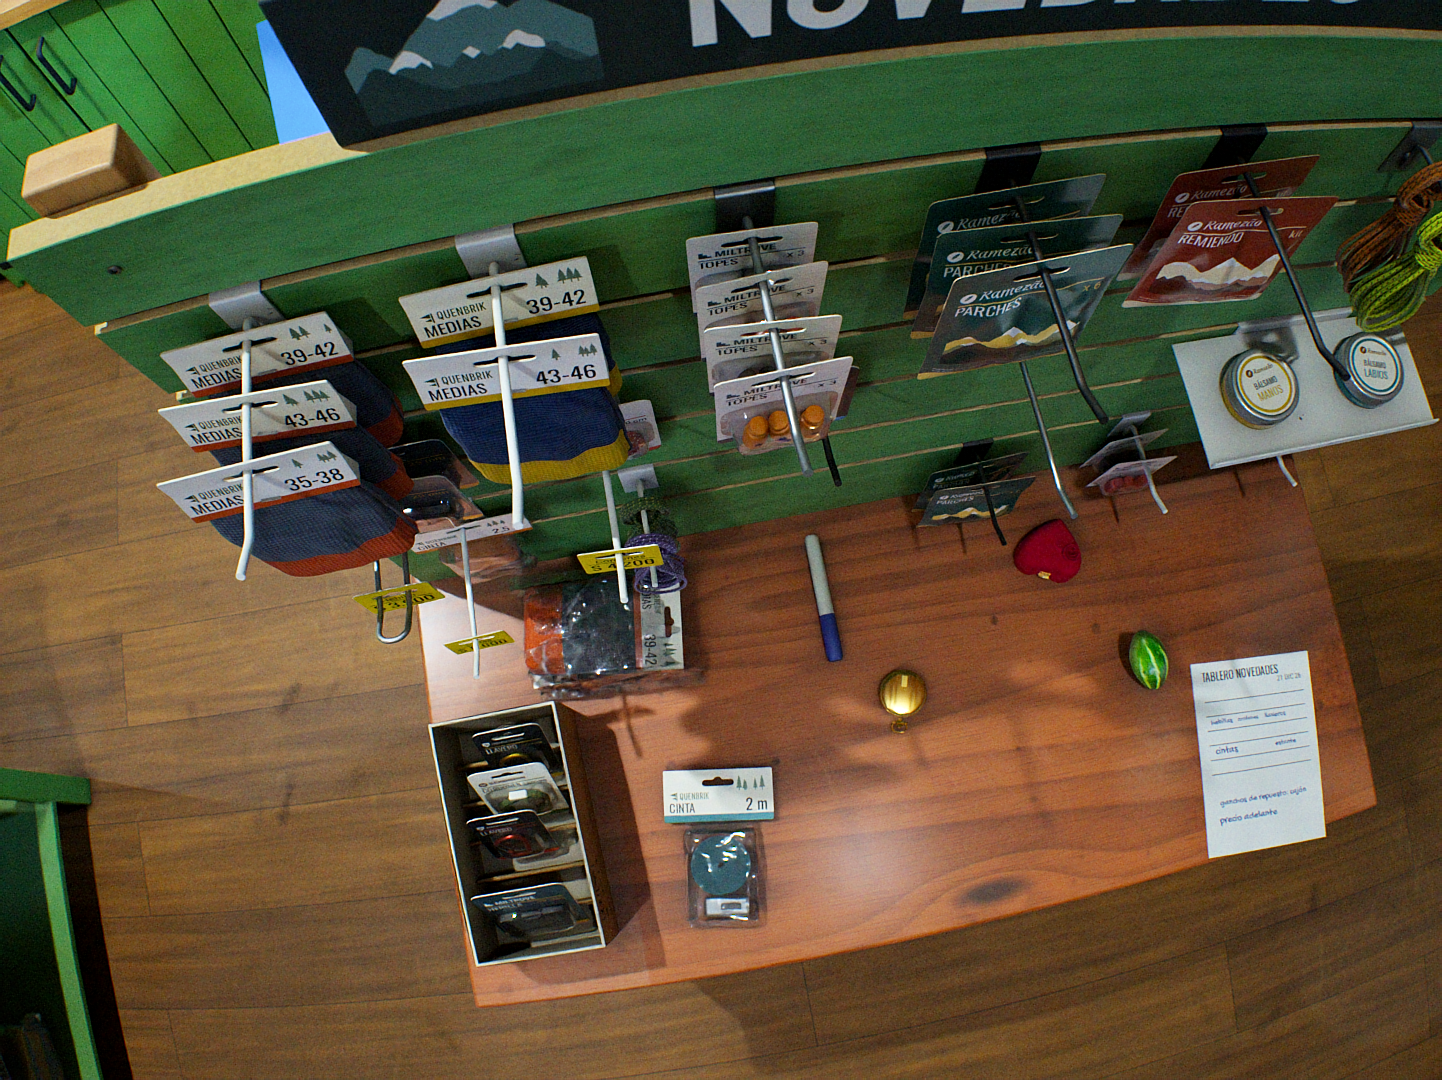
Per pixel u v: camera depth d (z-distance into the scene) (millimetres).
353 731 1911
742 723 1089
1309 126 530
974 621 1109
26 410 2120
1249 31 443
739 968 1022
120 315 508
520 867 1050
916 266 592
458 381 532
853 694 1093
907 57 440
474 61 402
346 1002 1774
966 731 1078
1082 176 557
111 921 1815
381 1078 1733
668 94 439
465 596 1135
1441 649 1870
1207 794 1048
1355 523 1949
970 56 443
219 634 1968
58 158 424
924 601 1117
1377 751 1824
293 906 1824
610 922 996
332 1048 1749
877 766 1072
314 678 1940
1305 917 1746
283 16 351
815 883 1043
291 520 560
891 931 1026
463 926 1041
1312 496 1968
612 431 608
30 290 2207
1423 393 812
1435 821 1776
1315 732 1059
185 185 437
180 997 1774
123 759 1905
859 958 1775
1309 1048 1672
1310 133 534
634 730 1091
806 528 1142
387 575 1990
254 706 1928
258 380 560
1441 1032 1650
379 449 593
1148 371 892
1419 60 463
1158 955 1748
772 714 1091
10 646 1973
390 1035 1756
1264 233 555
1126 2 423
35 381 2139
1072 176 556
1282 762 1052
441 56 395
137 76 1622
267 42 1403
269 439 549
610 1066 1735
